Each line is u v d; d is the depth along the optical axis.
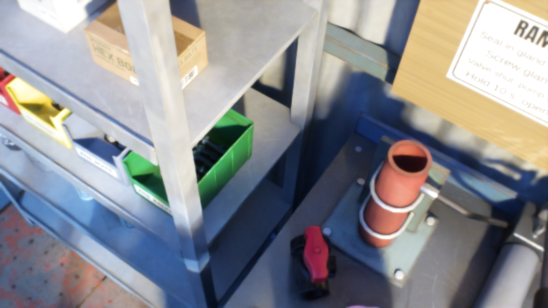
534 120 0.824
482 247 1.002
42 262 1.893
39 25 0.860
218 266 1.385
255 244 1.423
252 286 0.946
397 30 0.976
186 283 1.357
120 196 1.079
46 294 1.831
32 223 1.960
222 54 0.838
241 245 1.420
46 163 1.135
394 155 0.825
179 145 0.707
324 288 0.876
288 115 1.206
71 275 1.872
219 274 1.374
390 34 1.002
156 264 1.382
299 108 1.138
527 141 0.862
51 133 1.110
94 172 1.107
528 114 0.822
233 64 0.827
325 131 1.347
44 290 1.838
